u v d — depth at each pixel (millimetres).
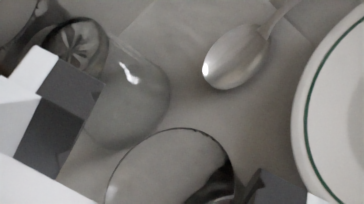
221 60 801
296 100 741
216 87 789
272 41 795
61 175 829
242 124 774
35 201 136
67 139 177
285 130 756
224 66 799
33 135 178
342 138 723
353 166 710
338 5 783
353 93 736
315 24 785
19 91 172
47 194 139
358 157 713
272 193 183
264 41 793
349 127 726
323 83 742
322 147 721
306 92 742
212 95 798
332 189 701
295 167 739
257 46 796
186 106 804
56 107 175
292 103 763
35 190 138
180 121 801
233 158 765
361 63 742
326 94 739
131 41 858
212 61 800
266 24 789
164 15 854
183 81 816
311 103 738
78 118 175
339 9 781
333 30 753
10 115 170
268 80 781
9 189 136
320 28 781
